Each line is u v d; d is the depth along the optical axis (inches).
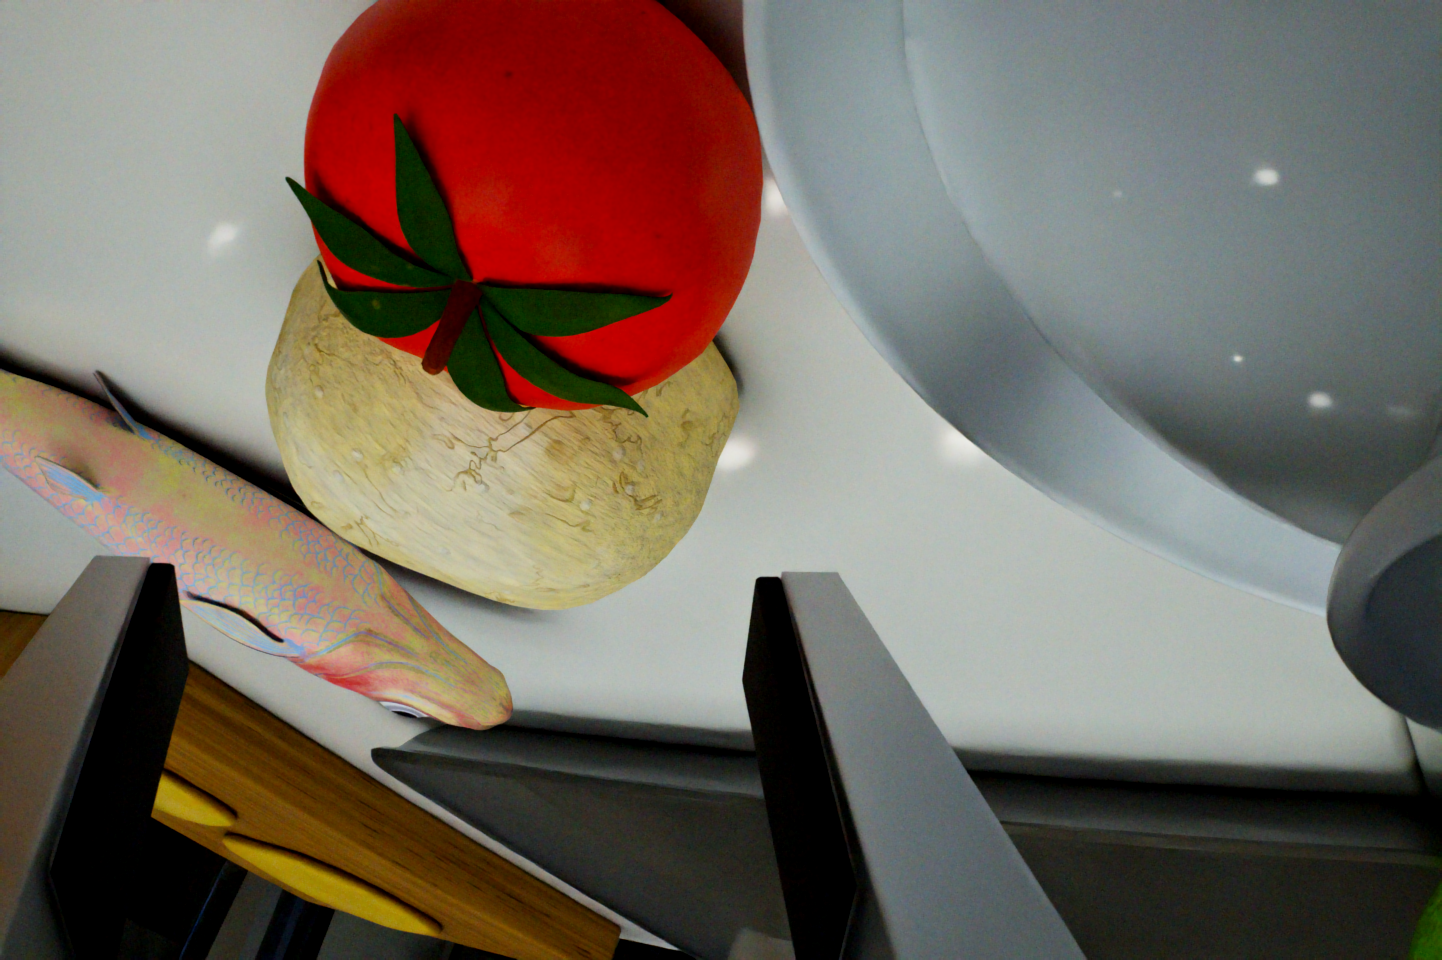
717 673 14.39
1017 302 3.77
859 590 11.74
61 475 12.53
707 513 11.37
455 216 5.96
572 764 17.11
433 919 29.21
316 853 26.51
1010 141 3.05
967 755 14.29
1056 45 2.73
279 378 8.64
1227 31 2.40
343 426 8.30
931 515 10.31
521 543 8.54
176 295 10.96
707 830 19.84
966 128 3.21
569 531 8.49
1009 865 3.27
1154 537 4.51
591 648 14.90
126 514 12.80
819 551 11.35
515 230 5.98
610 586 9.32
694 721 15.93
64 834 3.13
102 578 3.94
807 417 9.68
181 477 12.96
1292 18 2.29
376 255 6.25
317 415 8.36
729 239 6.44
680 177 6.03
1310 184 2.48
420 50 5.83
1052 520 9.84
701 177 6.11
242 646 19.53
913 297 3.99
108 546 13.20
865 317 3.95
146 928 34.05
